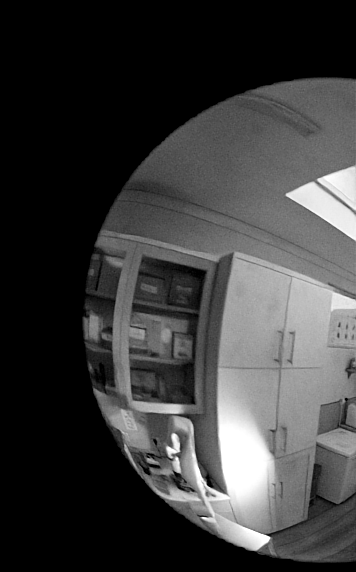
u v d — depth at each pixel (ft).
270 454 3.956
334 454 6.542
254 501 3.455
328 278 8.164
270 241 6.078
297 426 4.572
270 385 4.034
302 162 2.892
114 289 2.232
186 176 2.810
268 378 4.001
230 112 1.399
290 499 4.314
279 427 4.179
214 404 3.232
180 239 4.031
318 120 1.880
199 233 4.407
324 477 6.602
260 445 3.782
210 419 3.338
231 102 1.036
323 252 7.031
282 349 4.261
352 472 6.476
